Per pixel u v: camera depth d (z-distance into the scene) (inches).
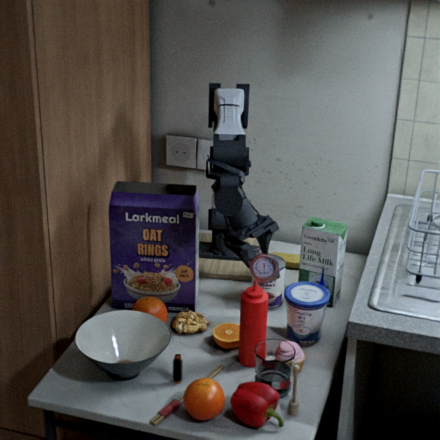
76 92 69.86
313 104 82.70
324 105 82.41
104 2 72.41
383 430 96.63
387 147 82.33
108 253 81.96
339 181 85.31
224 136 69.48
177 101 86.82
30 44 61.46
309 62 81.04
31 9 60.83
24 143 65.10
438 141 80.19
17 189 67.13
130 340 70.01
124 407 64.60
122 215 72.58
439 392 92.31
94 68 72.51
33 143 64.86
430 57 77.13
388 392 94.25
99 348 68.87
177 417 63.69
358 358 69.97
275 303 76.92
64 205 70.93
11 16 60.84
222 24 81.98
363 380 80.58
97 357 68.06
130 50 79.54
